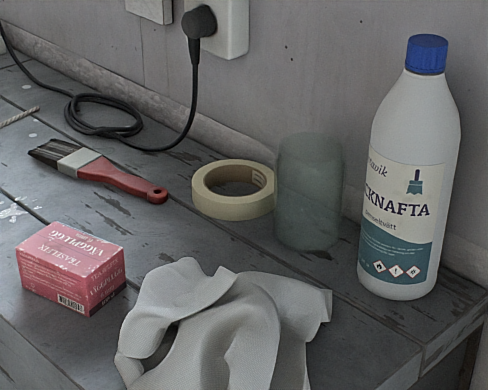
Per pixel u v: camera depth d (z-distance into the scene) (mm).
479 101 767
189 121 1023
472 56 754
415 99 715
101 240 821
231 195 995
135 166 1056
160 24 1057
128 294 828
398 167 737
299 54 918
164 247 900
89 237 826
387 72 835
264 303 698
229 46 951
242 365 644
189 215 956
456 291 836
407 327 787
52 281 802
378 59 837
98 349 757
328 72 896
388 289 813
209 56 1037
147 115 1198
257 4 937
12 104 1222
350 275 858
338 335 777
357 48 852
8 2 1375
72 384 724
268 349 664
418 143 720
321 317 776
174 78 1110
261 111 1004
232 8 927
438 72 714
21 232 923
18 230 926
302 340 756
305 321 775
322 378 727
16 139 1118
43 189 1004
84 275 771
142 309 723
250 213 945
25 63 1352
